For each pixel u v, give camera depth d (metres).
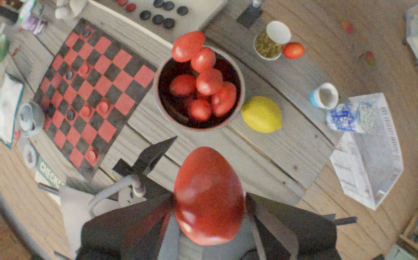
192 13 0.481
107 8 0.442
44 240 1.344
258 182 0.500
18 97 0.476
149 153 0.305
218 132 0.497
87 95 0.498
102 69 0.494
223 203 0.115
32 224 1.340
